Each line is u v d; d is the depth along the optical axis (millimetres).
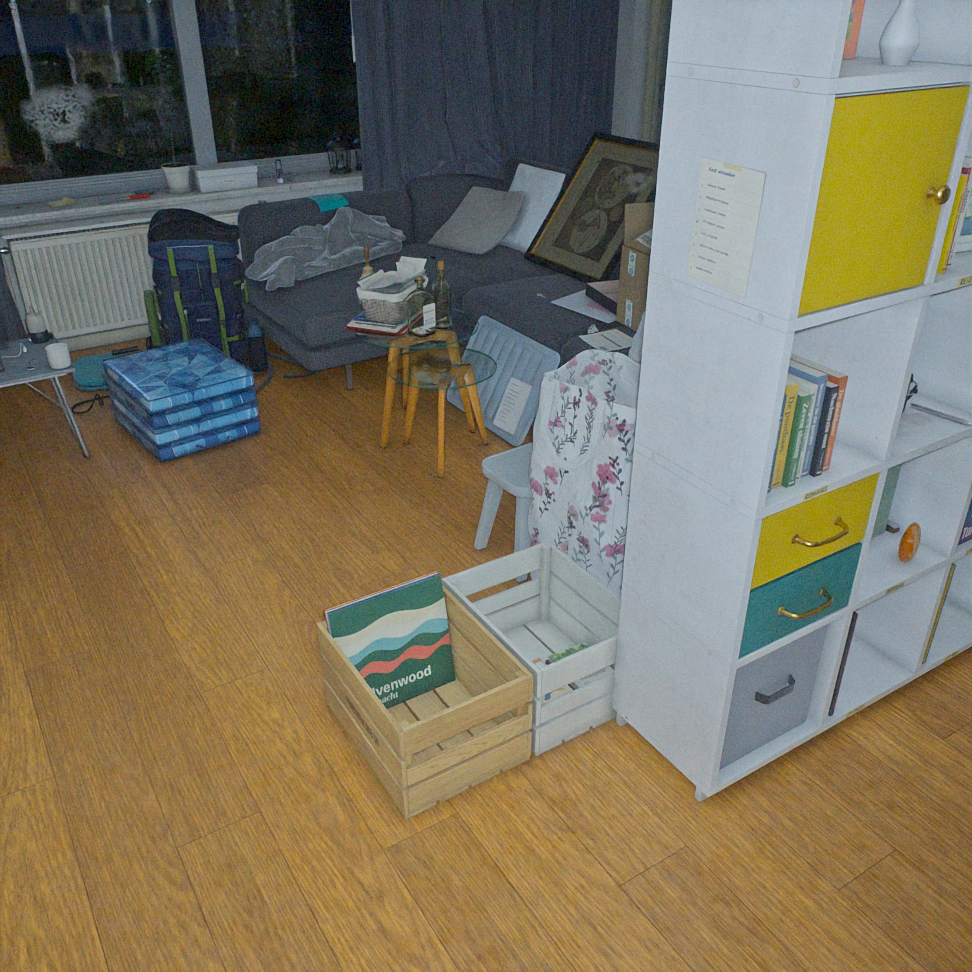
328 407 4060
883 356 1805
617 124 5772
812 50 1344
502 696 2082
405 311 3627
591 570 2605
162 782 2181
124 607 2783
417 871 1964
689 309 1707
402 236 4739
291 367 4472
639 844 2024
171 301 4018
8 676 2511
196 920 1863
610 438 2357
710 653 1926
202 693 2450
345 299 4053
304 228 4437
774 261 1508
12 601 2810
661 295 1762
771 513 1728
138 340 4804
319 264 4333
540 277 4339
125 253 4488
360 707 2147
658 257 1741
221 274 4017
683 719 2076
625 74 5594
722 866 1974
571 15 5220
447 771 2092
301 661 2563
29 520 3226
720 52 1488
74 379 4291
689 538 1886
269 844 2025
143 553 3041
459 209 4850
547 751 2266
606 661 2241
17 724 2350
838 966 1775
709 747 2020
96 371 4314
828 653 2144
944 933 1835
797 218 1446
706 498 1808
